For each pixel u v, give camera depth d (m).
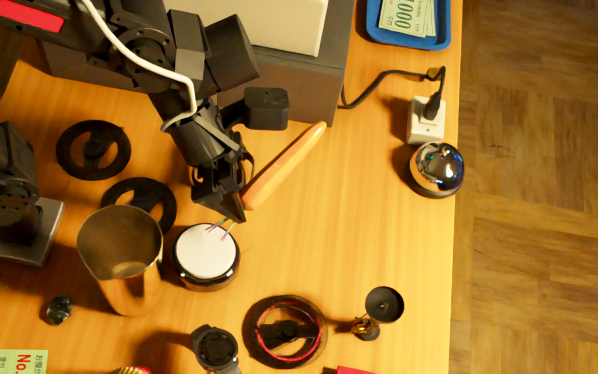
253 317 0.800
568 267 1.964
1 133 0.669
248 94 0.672
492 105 2.175
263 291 0.824
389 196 0.902
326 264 0.849
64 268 0.804
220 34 0.606
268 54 0.838
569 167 2.112
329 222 0.874
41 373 0.749
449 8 1.033
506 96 2.197
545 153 2.123
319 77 0.846
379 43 1.009
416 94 0.978
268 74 0.853
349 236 0.870
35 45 0.929
